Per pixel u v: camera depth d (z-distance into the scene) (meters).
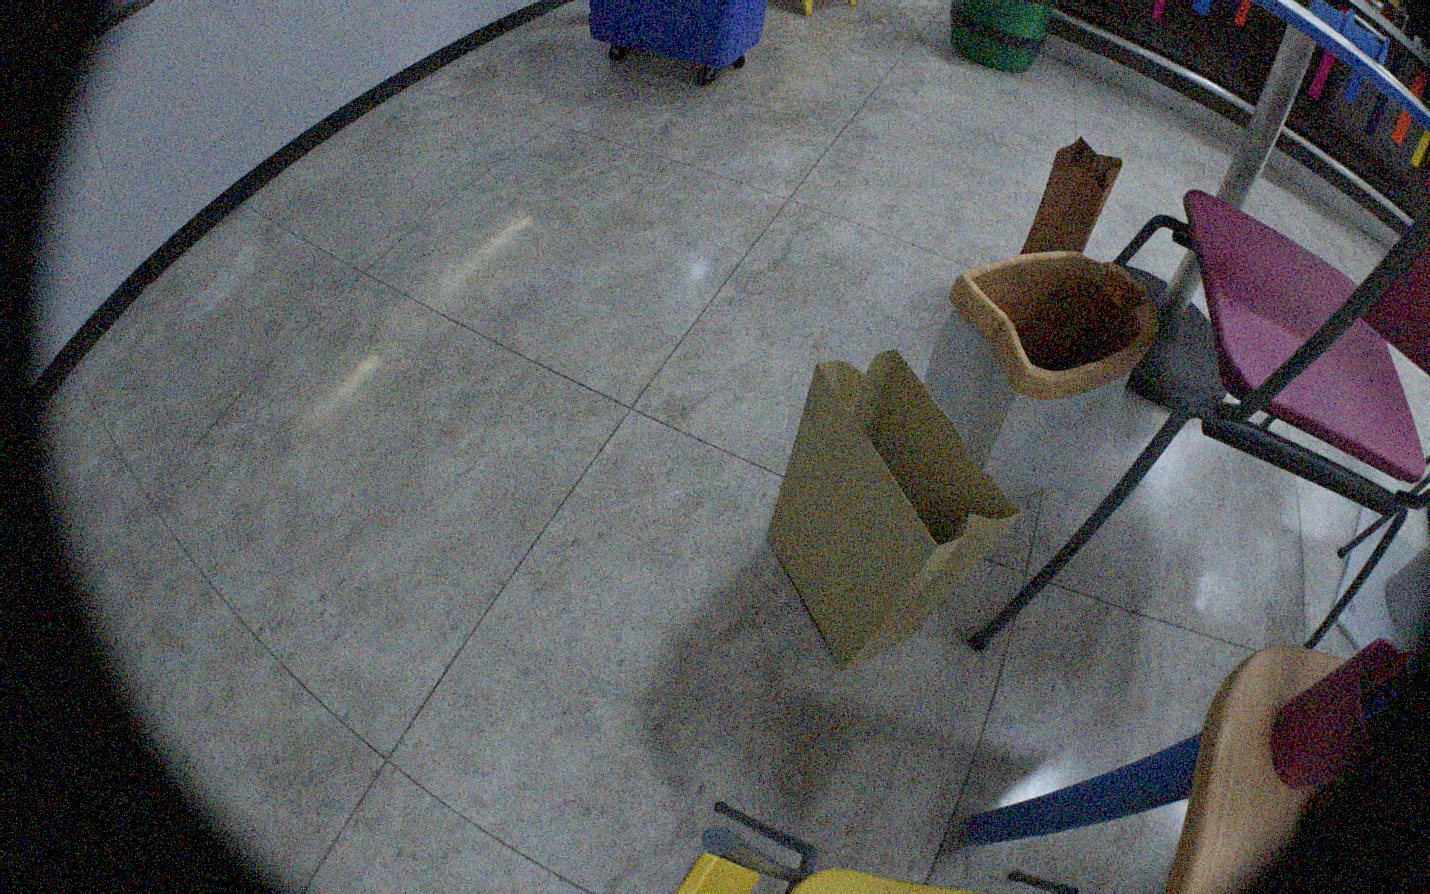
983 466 0.807
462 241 1.164
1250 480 0.973
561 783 0.588
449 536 0.776
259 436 0.814
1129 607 0.797
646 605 0.757
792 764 0.638
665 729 0.653
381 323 1.004
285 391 0.879
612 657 0.705
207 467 0.754
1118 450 0.996
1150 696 0.699
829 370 0.630
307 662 0.611
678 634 0.737
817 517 0.686
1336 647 0.720
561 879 0.506
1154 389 1.075
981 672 0.730
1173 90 2.172
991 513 0.568
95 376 0.798
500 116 1.493
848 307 1.153
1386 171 1.765
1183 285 1.089
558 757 0.610
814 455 0.661
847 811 0.601
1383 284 0.293
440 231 1.179
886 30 2.185
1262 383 0.442
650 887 0.517
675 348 1.046
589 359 1.009
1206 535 0.887
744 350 1.058
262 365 0.904
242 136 1.072
